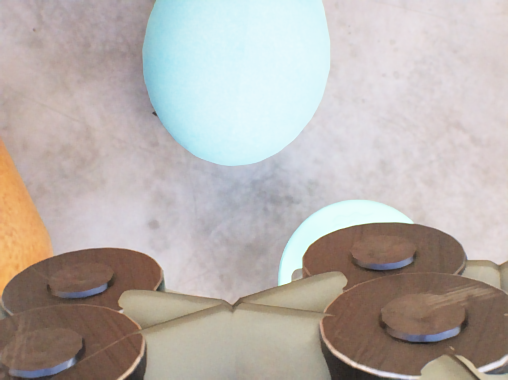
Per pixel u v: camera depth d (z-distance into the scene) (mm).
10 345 81
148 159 328
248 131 281
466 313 80
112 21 335
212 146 286
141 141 328
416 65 340
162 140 329
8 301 91
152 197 326
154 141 329
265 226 327
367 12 342
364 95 337
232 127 280
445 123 337
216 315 84
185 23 278
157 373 79
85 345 80
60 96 329
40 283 94
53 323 84
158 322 85
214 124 280
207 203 327
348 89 337
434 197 333
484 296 82
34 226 263
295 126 290
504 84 341
